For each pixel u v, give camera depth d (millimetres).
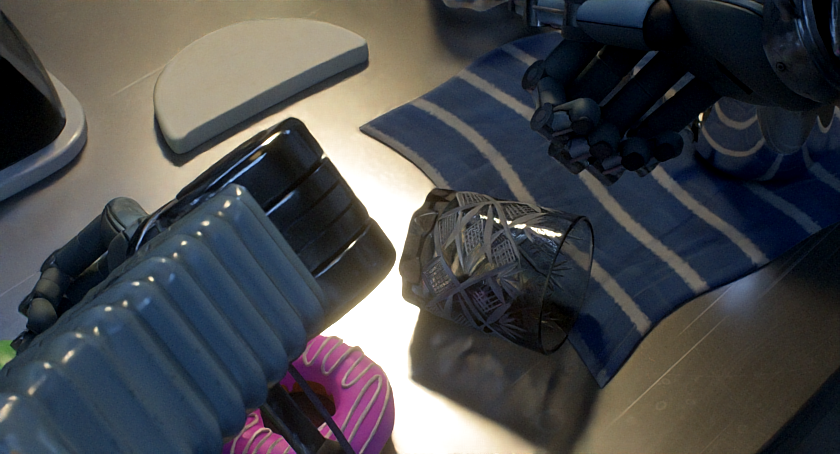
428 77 953
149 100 939
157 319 386
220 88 922
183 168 888
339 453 526
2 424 325
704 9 564
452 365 765
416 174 881
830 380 755
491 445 725
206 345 400
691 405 742
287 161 471
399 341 778
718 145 855
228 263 427
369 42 984
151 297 387
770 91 561
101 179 881
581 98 628
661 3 597
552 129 640
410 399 748
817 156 862
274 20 978
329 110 929
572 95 673
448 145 898
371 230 490
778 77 551
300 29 970
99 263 683
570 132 644
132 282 387
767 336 777
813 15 516
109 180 880
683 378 756
